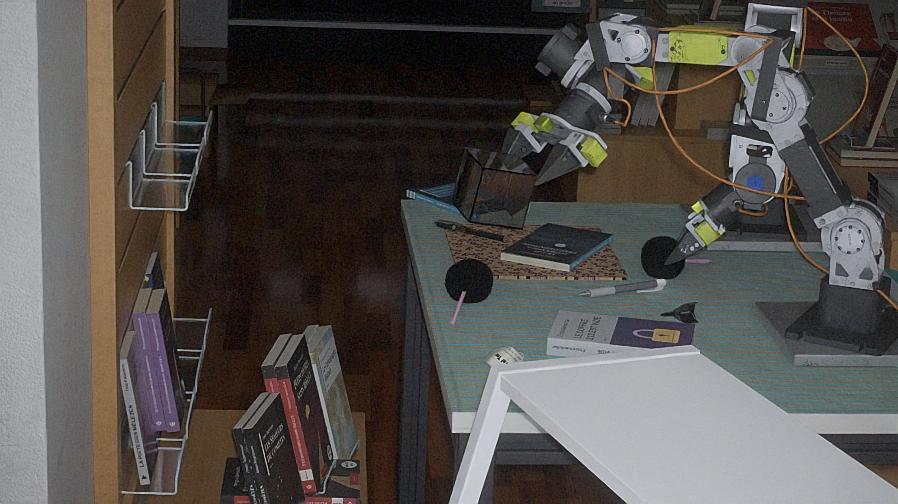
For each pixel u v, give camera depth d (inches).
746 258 109.17
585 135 94.25
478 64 342.35
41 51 71.72
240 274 217.85
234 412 129.66
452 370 89.37
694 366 73.53
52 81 74.79
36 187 72.25
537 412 68.74
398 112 302.69
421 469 121.65
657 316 98.37
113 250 87.87
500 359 89.54
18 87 71.04
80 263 84.73
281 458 107.88
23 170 72.01
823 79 251.51
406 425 120.63
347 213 244.52
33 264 73.15
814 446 66.18
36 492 76.02
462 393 86.54
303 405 113.03
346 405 123.83
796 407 86.61
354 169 266.49
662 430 67.03
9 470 75.66
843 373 91.25
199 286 212.96
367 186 257.90
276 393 109.17
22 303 73.60
